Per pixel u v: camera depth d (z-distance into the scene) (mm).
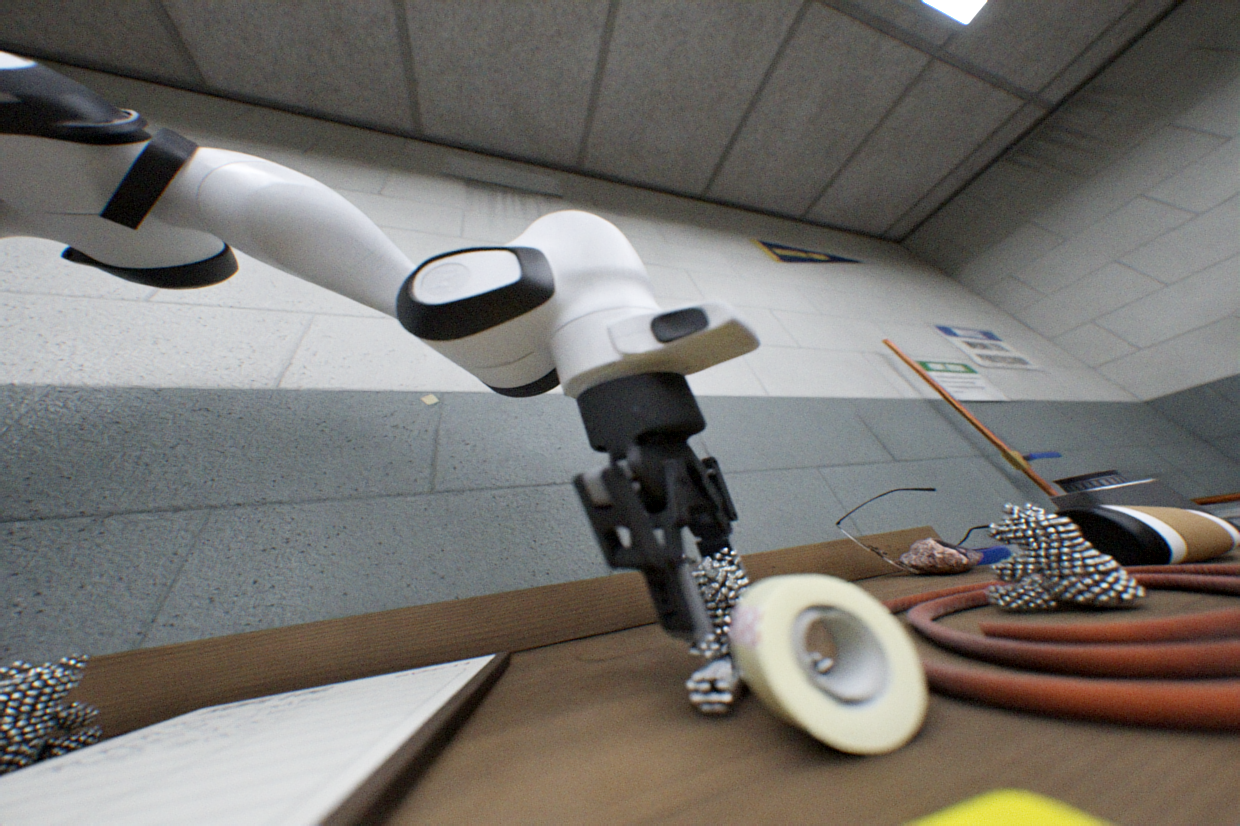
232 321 579
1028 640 163
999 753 94
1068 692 104
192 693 293
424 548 426
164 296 579
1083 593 200
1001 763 90
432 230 928
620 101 1342
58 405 433
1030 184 1666
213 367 516
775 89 1379
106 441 419
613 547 163
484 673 239
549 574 440
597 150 1485
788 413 776
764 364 886
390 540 422
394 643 345
